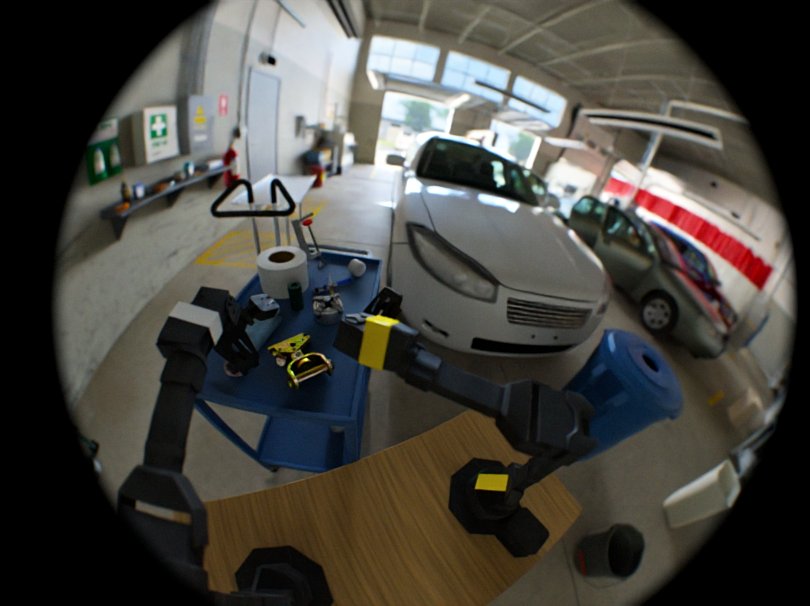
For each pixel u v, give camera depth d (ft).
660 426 4.685
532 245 4.542
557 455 0.761
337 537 1.201
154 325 3.813
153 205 3.846
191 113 3.715
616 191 30.275
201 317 0.758
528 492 1.701
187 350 0.640
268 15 4.408
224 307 0.897
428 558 1.197
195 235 5.992
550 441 0.752
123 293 3.273
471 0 10.851
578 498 3.174
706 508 1.723
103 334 2.617
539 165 30.996
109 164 1.964
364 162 28.970
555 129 27.336
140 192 3.048
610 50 10.902
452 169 13.167
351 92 22.545
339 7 3.944
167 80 2.445
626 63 11.412
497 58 20.971
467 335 4.161
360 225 10.684
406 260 4.400
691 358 8.284
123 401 2.310
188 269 5.616
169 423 0.476
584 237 12.258
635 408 2.560
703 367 7.904
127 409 2.267
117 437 1.804
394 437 3.720
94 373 2.205
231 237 7.579
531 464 1.150
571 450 0.705
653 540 2.193
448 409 4.372
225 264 6.247
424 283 4.092
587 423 0.854
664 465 3.666
